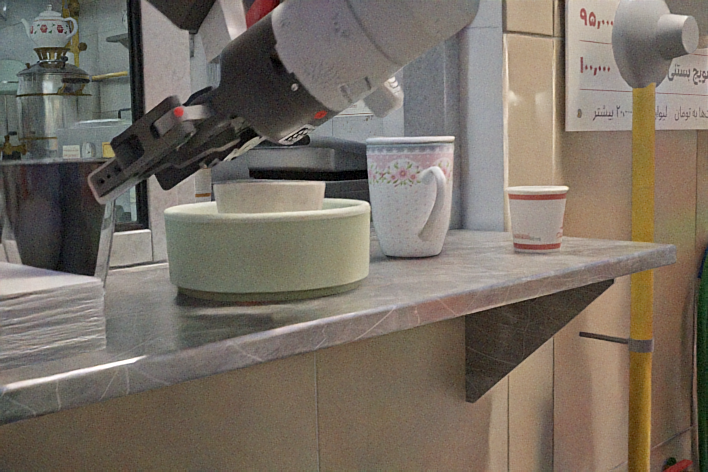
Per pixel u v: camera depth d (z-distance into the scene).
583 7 1.098
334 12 0.492
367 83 0.515
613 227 1.206
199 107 0.525
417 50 0.504
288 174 1.754
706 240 1.413
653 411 1.324
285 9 0.513
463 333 0.992
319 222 0.621
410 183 0.806
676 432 1.384
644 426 1.099
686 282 1.373
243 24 0.565
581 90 1.106
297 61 0.504
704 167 1.392
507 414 1.062
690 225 1.370
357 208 0.650
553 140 1.095
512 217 0.857
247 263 0.613
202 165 0.627
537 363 1.098
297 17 0.502
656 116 1.246
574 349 1.156
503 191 1.038
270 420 0.805
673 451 1.380
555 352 1.126
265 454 0.804
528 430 1.094
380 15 0.484
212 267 0.620
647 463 1.106
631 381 1.101
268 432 0.804
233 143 0.558
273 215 0.609
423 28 0.488
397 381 0.921
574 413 1.167
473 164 1.067
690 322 1.392
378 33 0.489
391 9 0.481
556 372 1.130
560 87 1.097
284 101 0.517
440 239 0.832
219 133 0.551
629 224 1.236
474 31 1.047
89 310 0.479
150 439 0.718
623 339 1.115
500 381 1.048
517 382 1.071
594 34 1.120
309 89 0.511
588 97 1.118
